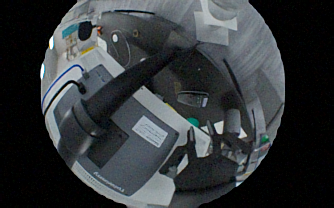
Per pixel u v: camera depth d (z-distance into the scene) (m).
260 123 0.470
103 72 0.140
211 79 0.196
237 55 0.495
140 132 0.115
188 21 0.579
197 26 0.564
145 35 0.214
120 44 0.302
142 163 0.084
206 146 0.161
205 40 0.623
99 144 0.069
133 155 0.088
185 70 0.228
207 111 0.278
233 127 0.144
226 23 0.130
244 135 0.202
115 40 0.289
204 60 0.176
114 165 0.061
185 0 0.390
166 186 0.066
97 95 0.058
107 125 0.094
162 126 0.137
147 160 0.090
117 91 0.071
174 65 0.229
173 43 0.184
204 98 0.225
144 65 0.102
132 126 0.116
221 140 0.072
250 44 0.297
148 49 0.248
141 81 0.097
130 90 0.084
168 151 0.112
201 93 0.233
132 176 0.059
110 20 0.219
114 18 0.204
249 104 0.626
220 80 0.179
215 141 0.073
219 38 0.517
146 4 0.574
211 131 0.095
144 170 0.076
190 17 0.533
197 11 0.442
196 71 0.209
